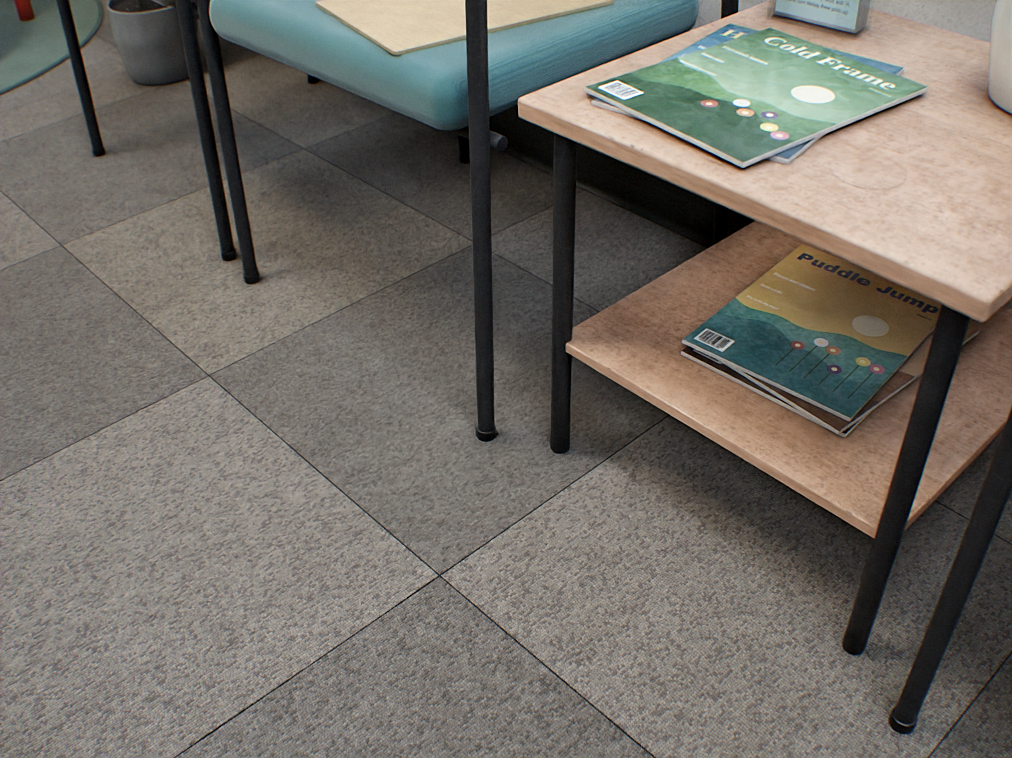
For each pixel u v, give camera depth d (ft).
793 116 3.129
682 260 5.395
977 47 3.674
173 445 4.342
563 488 4.095
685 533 3.890
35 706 3.331
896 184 2.848
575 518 3.966
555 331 3.885
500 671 3.423
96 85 7.480
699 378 3.721
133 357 4.835
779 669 3.397
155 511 4.037
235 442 4.349
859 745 3.161
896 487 2.967
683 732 3.222
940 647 2.926
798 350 3.757
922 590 3.638
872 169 2.920
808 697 3.307
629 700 3.321
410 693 3.362
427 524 3.958
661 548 3.834
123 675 3.429
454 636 3.540
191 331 4.990
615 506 4.011
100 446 4.345
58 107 7.187
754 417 3.546
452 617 3.605
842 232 2.647
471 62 3.346
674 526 3.920
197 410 4.520
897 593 3.631
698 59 3.500
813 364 3.690
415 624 3.584
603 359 3.821
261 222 5.804
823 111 3.156
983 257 2.543
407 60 3.628
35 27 8.508
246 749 3.205
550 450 4.271
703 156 2.996
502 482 4.129
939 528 3.870
